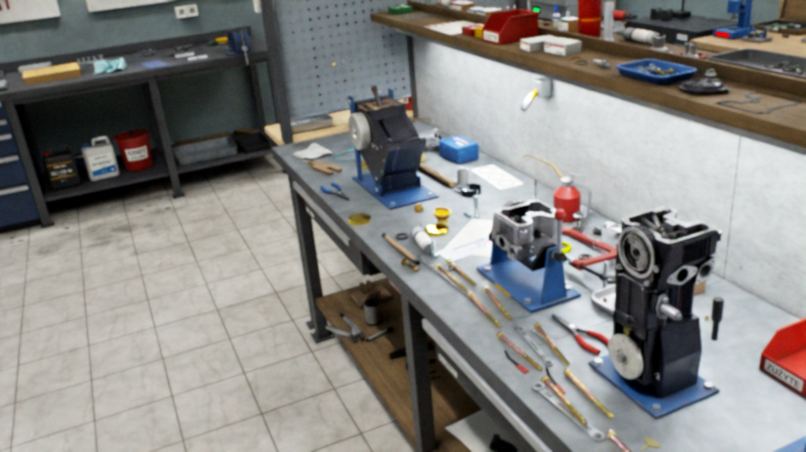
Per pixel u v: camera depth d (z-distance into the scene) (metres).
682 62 1.628
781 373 1.313
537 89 2.105
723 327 1.493
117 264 4.088
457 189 2.275
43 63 4.923
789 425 1.217
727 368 1.370
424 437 2.158
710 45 3.919
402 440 2.567
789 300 1.508
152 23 5.215
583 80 1.710
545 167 2.245
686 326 1.266
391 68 3.050
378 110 2.224
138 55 5.112
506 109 2.377
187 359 3.152
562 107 2.085
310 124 3.032
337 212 2.219
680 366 1.281
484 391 1.467
